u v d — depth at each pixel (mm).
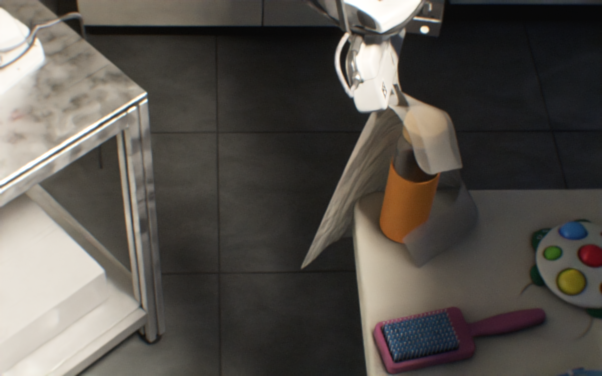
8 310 2078
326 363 2333
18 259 2149
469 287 1583
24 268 2137
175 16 2756
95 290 2166
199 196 2584
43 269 2138
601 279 1570
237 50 2884
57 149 1670
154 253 2088
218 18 2769
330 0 1348
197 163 2644
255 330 2372
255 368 2316
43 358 2133
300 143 2702
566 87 2869
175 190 2591
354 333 2381
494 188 2650
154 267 2122
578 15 3009
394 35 1440
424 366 1495
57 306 2099
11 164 1644
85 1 2701
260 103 2775
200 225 2533
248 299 2419
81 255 2163
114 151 2653
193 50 2875
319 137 2717
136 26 2871
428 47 2931
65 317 2146
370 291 1569
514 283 1592
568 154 2729
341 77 1304
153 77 2808
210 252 2489
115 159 2638
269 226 2543
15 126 1689
